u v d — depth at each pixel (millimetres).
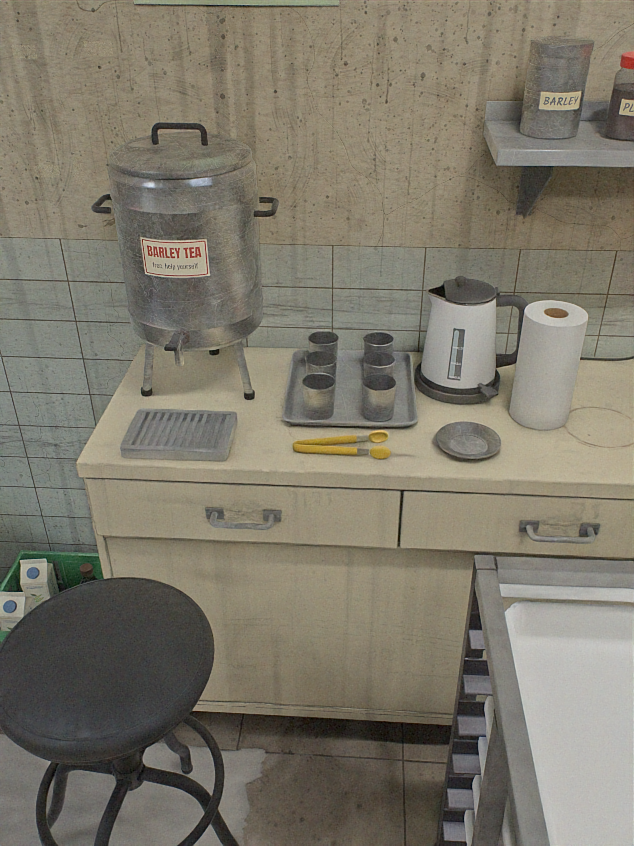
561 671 1170
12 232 1742
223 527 1477
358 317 1798
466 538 1505
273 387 1694
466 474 1433
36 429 2030
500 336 1800
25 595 2138
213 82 1545
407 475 1432
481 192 1626
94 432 1551
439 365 1620
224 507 1503
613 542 1486
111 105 1582
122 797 1454
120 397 1661
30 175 1670
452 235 1679
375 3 1454
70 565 2229
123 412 1611
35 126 1615
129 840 1740
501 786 1045
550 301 1520
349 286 1758
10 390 1970
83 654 1288
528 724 1010
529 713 1024
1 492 2153
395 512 1481
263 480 1458
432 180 1619
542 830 846
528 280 1723
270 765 1886
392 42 1486
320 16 1471
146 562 1624
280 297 1784
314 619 1684
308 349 1839
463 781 1457
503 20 1455
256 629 1712
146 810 1795
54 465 2091
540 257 1693
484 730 1333
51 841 1430
